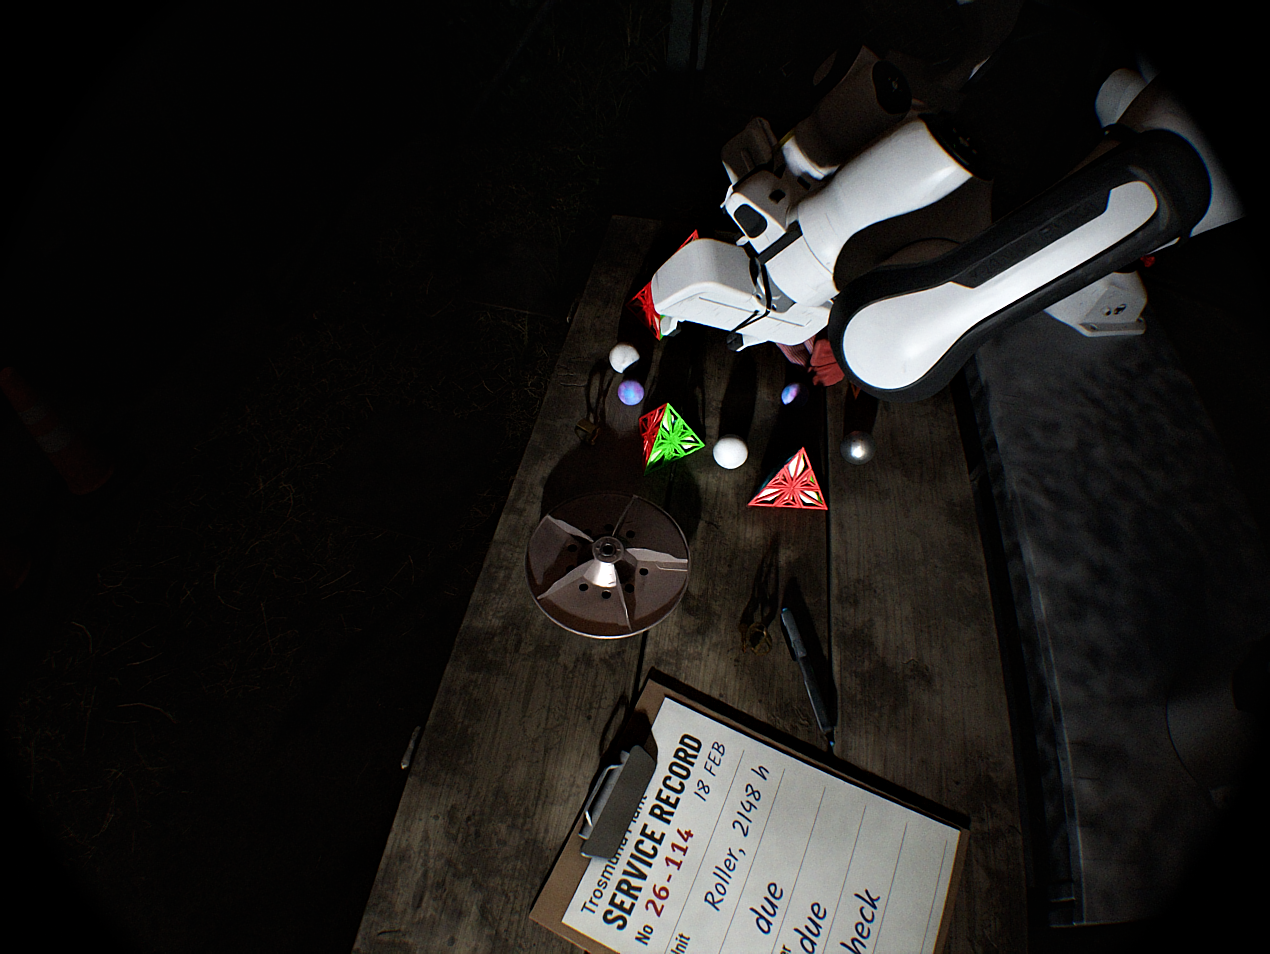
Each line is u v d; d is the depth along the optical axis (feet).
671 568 2.075
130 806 3.815
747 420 2.597
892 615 2.075
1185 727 1.726
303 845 3.797
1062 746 1.789
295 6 7.575
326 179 9.027
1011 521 2.382
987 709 1.882
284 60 8.288
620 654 1.960
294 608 4.821
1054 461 2.474
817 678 1.935
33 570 4.763
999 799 1.713
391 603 4.889
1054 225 1.017
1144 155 0.877
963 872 1.593
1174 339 7.586
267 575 4.984
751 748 1.783
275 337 6.750
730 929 1.498
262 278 6.338
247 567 5.019
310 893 3.626
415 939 1.465
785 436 2.550
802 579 2.148
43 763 3.887
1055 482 2.405
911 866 1.592
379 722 4.312
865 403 2.687
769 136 2.675
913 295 1.231
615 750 1.771
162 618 4.694
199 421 5.958
